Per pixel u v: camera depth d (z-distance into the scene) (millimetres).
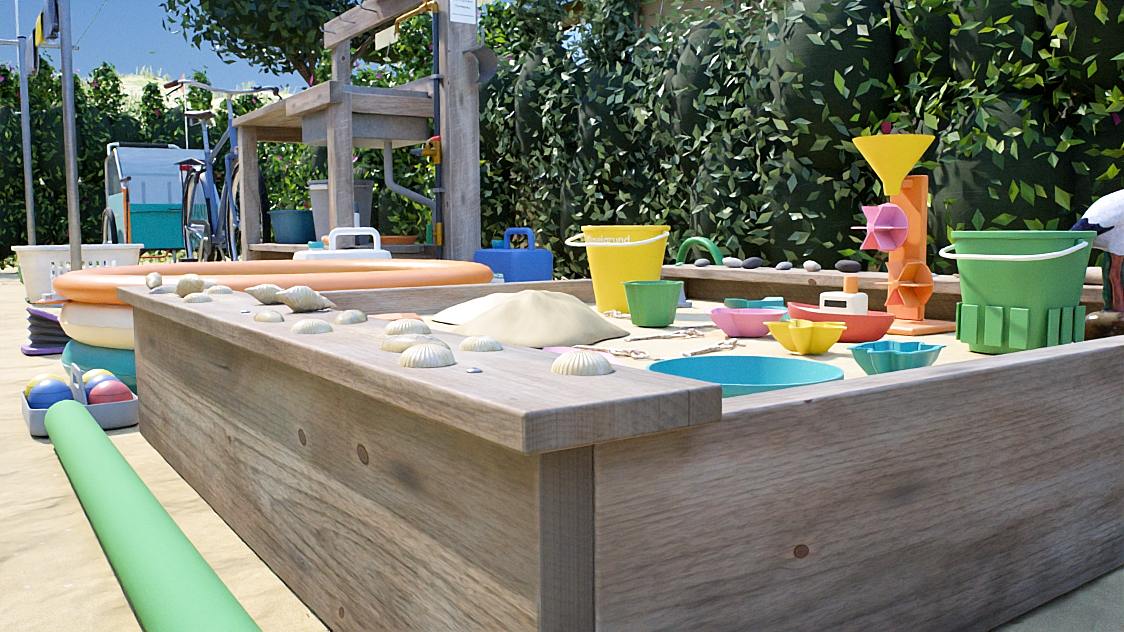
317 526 746
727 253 3233
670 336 1299
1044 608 780
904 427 629
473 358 604
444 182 3249
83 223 8077
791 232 3102
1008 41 2475
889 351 879
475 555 518
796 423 564
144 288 1389
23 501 1095
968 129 2519
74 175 4043
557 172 4134
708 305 1844
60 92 8021
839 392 590
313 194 3731
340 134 3207
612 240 1625
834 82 2618
